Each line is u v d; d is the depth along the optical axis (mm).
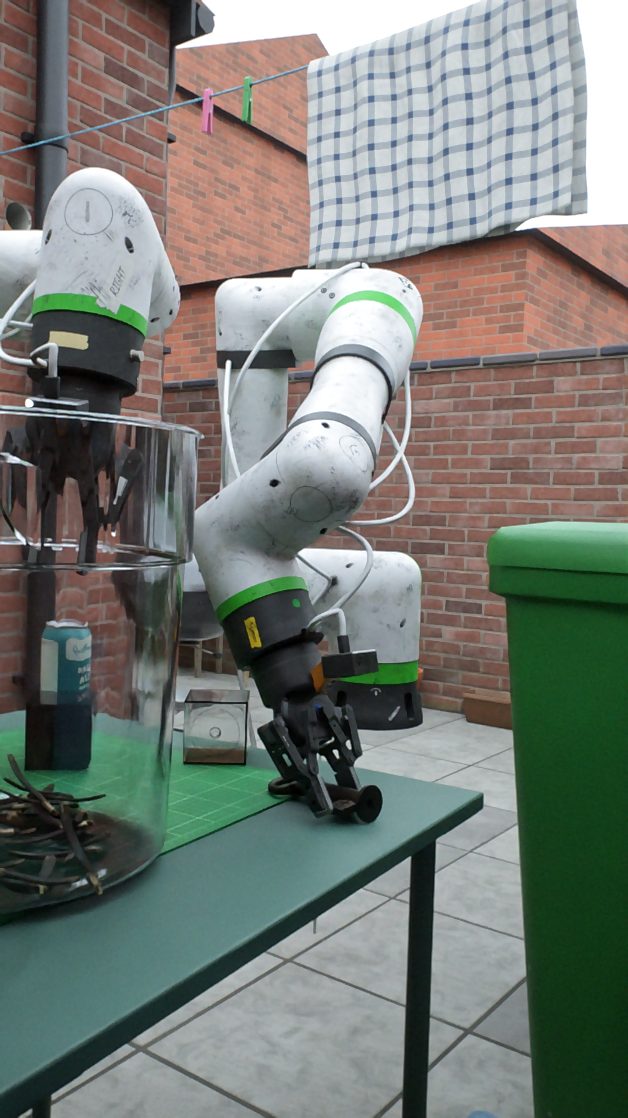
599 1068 1403
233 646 986
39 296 839
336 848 863
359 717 1341
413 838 904
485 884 2639
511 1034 1882
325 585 1348
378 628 1340
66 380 830
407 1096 1047
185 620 3262
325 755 992
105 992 596
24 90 3362
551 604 1400
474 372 4833
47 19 3300
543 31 1247
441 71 1325
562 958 1425
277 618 965
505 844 2969
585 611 1372
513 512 4720
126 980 612
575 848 1403
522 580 1410
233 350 1310
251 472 982
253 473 976
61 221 834
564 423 4557
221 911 721
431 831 938
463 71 1310
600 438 4454
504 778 3726
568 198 1217
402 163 1379
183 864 813
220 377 1346
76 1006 579
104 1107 1616
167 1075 1712
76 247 826
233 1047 1805
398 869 2729
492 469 4785
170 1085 1683
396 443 1143
